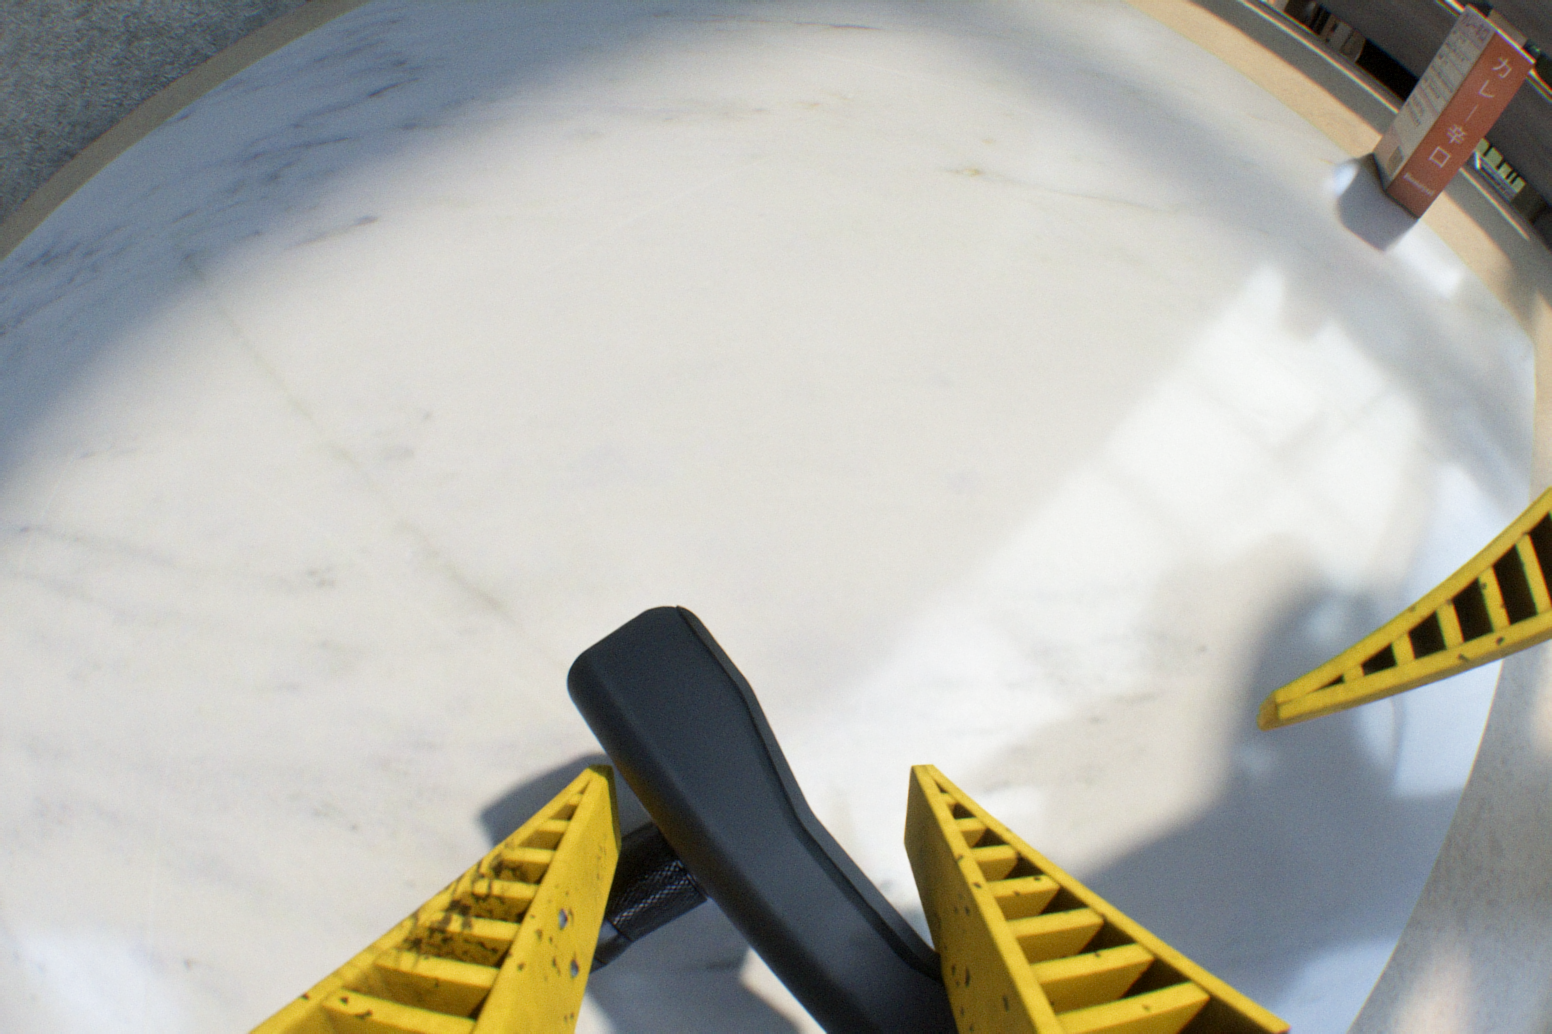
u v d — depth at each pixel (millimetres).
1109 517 194
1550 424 254
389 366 199
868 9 330
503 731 155
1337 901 144
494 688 159
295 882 130
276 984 116
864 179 252
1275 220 279
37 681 135
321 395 192
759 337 212
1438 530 205
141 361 194
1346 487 208
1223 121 321
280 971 118
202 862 126
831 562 181
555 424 193
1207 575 188
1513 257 345
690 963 135
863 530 186
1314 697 71
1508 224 377
